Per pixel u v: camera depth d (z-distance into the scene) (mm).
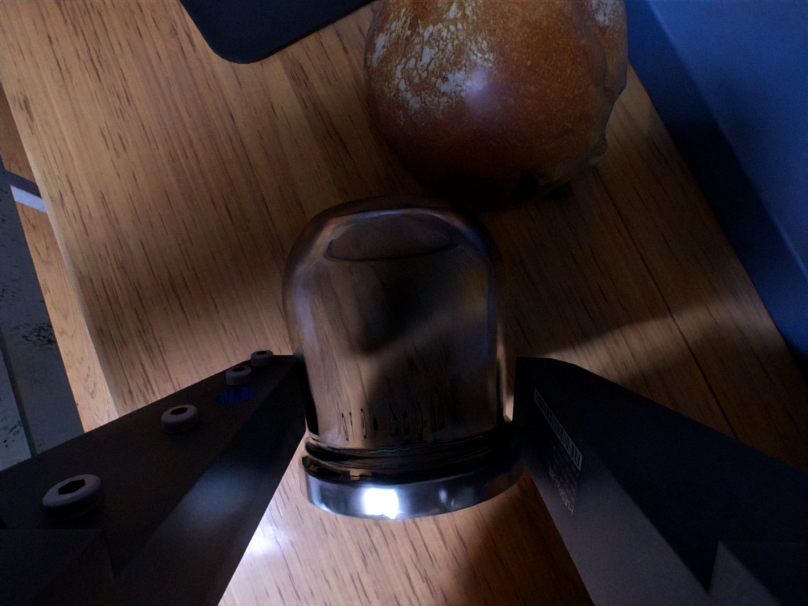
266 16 168
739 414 156
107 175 160
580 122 121
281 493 146
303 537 144
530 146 123
